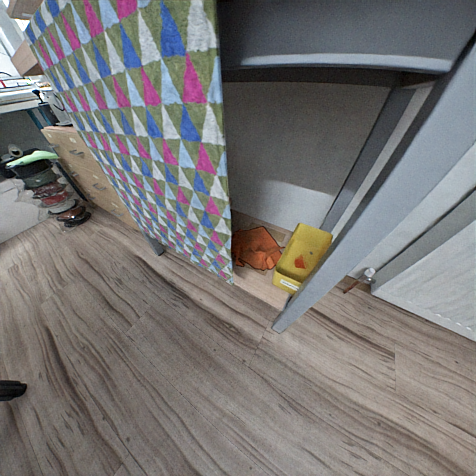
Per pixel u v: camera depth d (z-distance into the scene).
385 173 0.143
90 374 0.497
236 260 0.541
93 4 0.116
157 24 0.106
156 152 0.214
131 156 0.259
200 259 0.402
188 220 0.292
